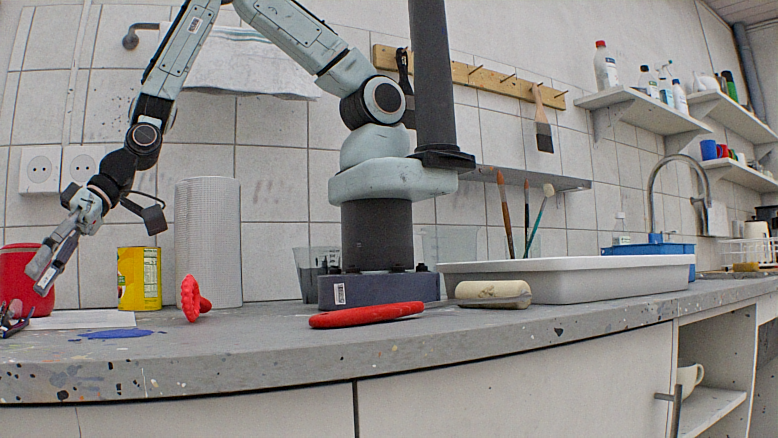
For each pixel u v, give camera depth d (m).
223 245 0.770
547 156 1.342
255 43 0.867
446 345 0.407
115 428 0.301
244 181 0.944
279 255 0.976
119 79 0.820
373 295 0.624
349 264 0.676
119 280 0.720
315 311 0.670
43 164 0.725
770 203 2.264
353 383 0.397
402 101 0.692
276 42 0.645
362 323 0.469
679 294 0.647
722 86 1.835
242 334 0.422
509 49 1.300
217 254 0.763
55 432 0.279
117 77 0.818
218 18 0.913
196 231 0.753
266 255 0.963
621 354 0.559
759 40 2.257
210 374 0.317
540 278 0.625
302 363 0.349
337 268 0.710
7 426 0.261
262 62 0.877
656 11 1.801
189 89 0.831
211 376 0.318
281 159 0.980
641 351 0.582
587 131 1.441
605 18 1.566
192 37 0.567
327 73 0.652
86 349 0.320
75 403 0.294
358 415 0.391
